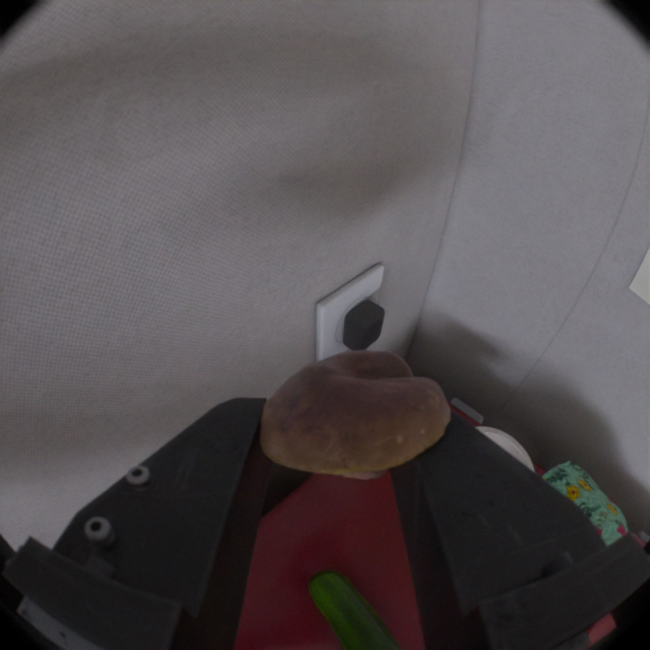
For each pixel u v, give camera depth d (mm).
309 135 153
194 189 124
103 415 142
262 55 103
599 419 311
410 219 296
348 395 75
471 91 249
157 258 129
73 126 67
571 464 318
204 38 80
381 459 64
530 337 362
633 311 226
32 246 78
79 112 66
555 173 237
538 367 370
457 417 81
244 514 61
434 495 54
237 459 67
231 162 130
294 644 180
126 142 88
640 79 91
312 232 201
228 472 62
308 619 203
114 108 76
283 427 74
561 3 97
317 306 248
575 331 303
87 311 112
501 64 203
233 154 128
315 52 119
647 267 192
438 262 420
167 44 72
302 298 232
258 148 136
